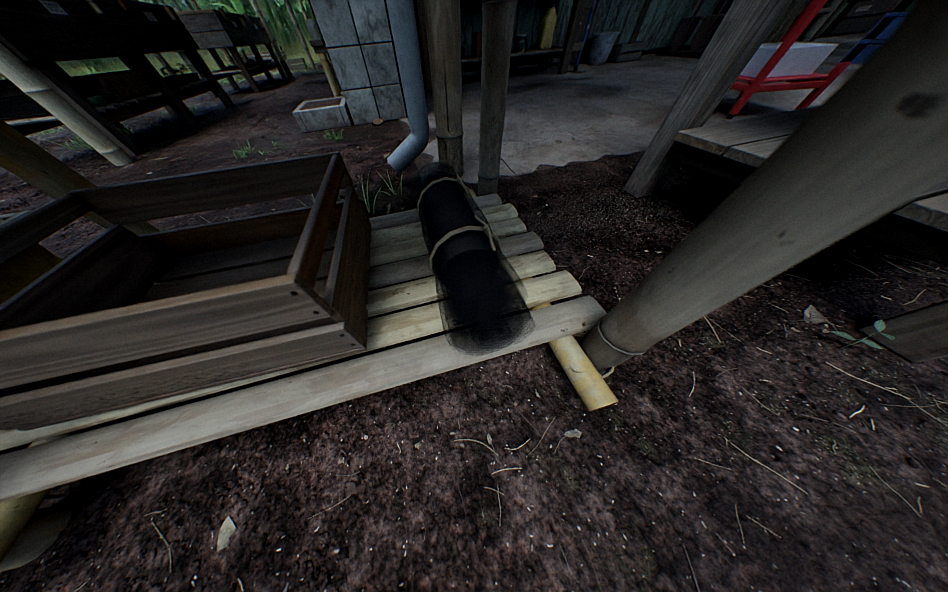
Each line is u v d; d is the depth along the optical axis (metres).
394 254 0.458
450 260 0.300
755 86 1.043
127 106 1.493
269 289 0.179
